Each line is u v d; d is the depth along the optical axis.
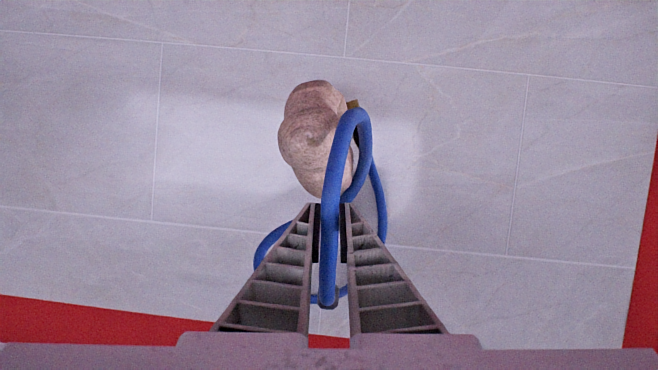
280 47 0.331
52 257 0.350
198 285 0.348
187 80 0.335
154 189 0.343
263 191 0.340
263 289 0.125
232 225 0.343
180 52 0.333
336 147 0.171
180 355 0.080
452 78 0.328
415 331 0.106
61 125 0.341
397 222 0.339
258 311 0.116
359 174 0.245
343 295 0.339
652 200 0.331
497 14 0.323
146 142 0.340
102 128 0.340
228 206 0.342
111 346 0.082
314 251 0.149
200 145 0.339
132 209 0.345
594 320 0.340
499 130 0.330
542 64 0.325
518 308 0.341
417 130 0.332
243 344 0.098
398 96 0.331
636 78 0.324
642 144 0.328
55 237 0.349
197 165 0.340
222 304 0.349
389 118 0.332
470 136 0.332
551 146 0.330
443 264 0.340
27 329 0.356
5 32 0.336
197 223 0.344
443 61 0.328
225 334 0.101
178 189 0.342
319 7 0.327
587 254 0.336
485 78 0.328
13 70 0.338
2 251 0.351
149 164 0.341
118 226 0.346
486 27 0.324
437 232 0.338
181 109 0.337
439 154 0.333
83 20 0.334
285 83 0.333
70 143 0.342
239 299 0.117
